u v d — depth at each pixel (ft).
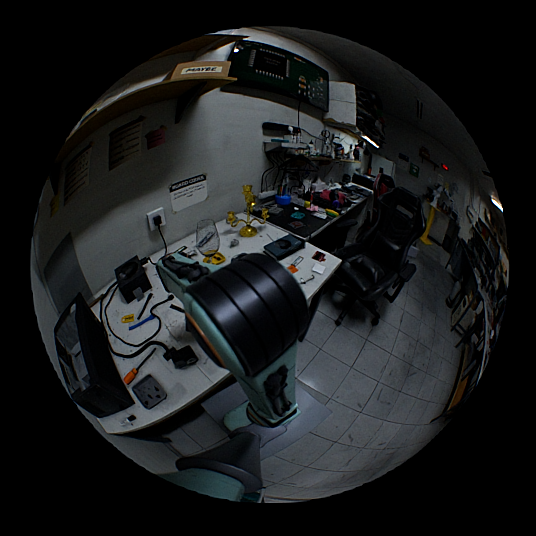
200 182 2.694
